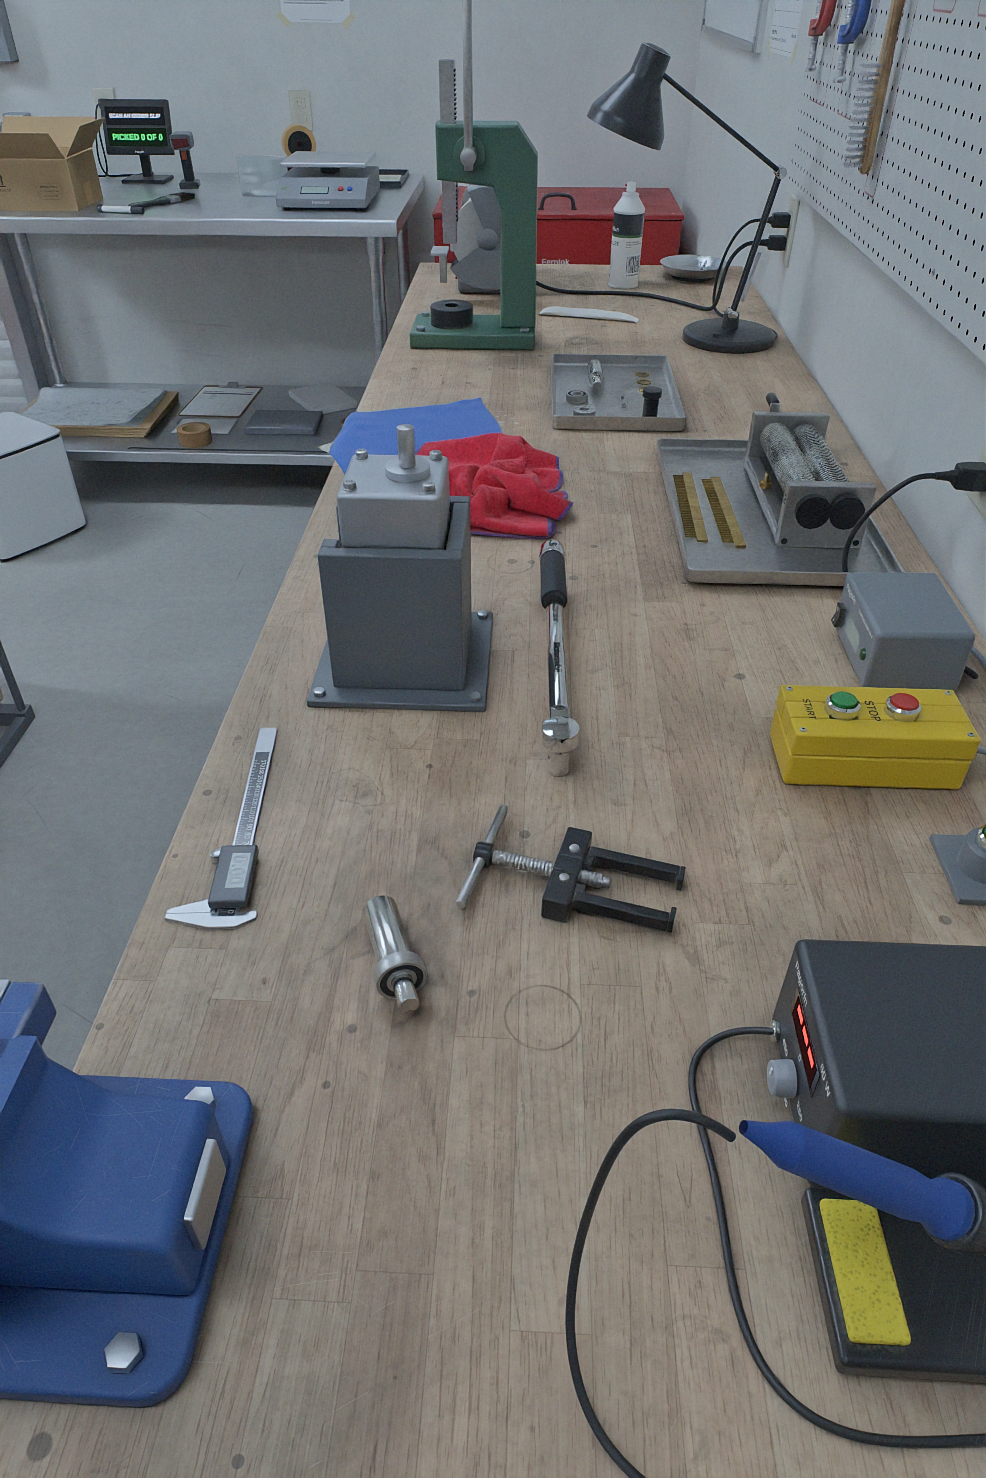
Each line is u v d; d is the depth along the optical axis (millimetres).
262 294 3523
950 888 731
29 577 2927
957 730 791
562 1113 588
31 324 3627
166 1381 464
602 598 1066
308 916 710
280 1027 635
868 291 1401
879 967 564
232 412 3443
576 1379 462
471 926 702
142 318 3598
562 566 1021
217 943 690
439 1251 525
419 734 878
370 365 3664
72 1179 477
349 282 3482
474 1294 508
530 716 899
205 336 3628
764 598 1066
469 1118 585
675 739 872
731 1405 468
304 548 1159
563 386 1596
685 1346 488
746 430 1452
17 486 2918
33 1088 483
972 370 1061
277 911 713
